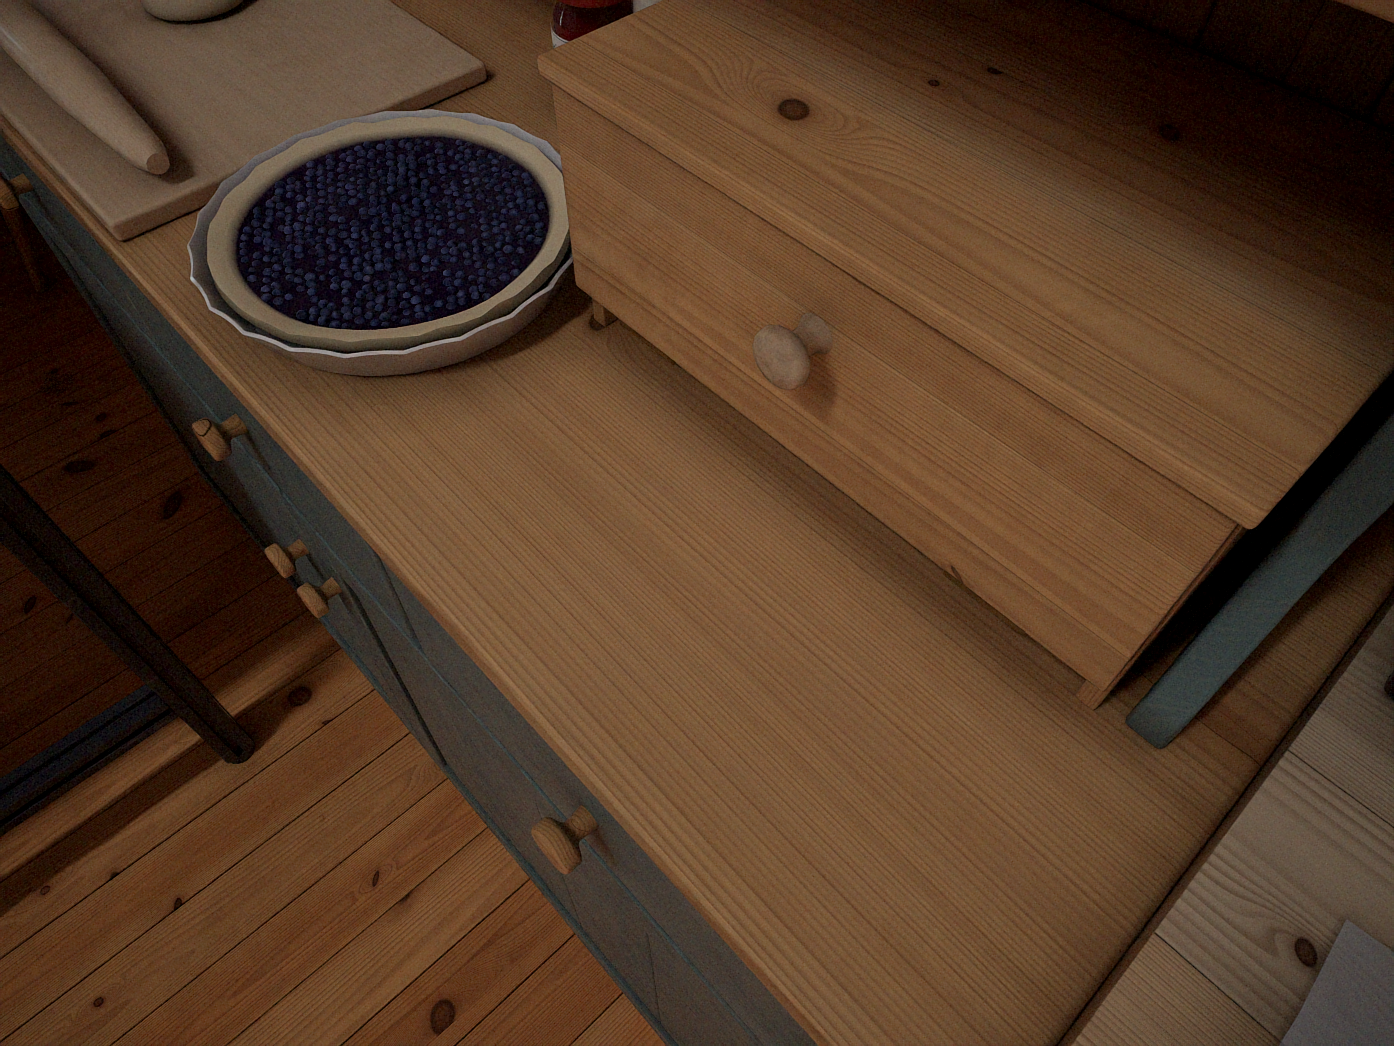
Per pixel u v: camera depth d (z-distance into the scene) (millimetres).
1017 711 489
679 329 554
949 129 461
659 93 477
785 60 497
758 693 493
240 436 806
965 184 435
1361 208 428
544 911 1248
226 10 852
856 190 432
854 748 476
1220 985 396
